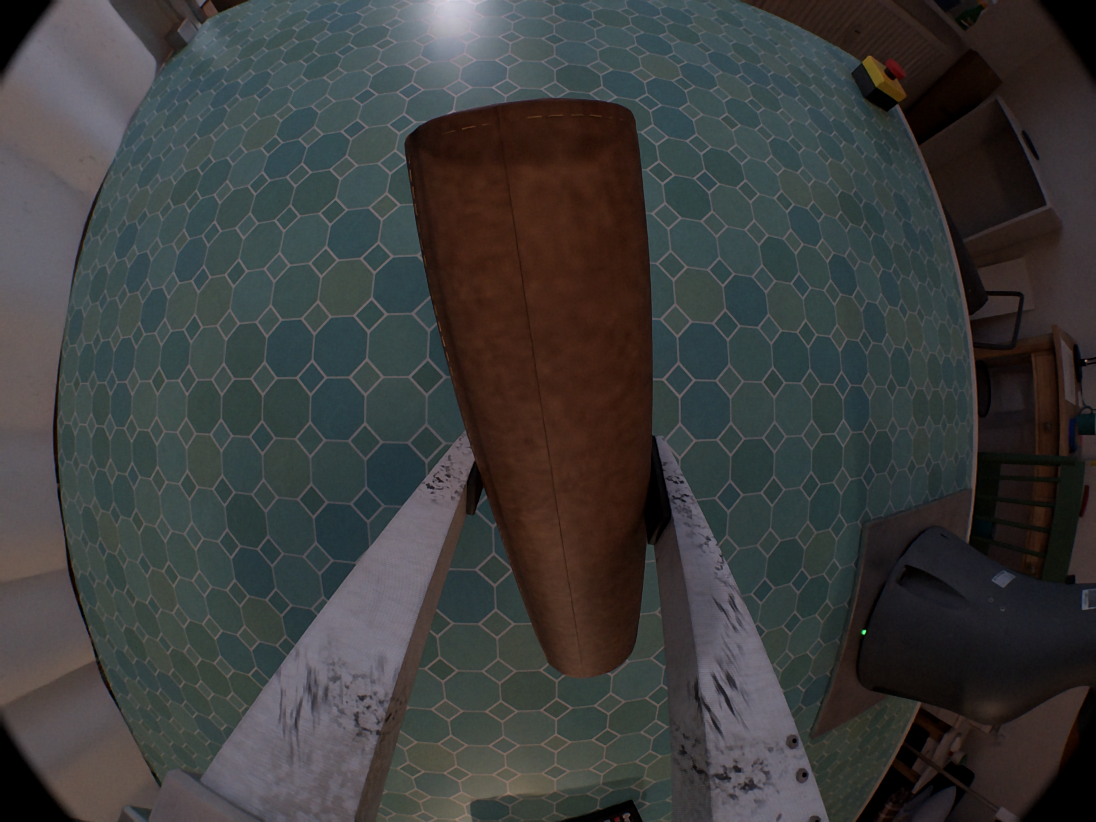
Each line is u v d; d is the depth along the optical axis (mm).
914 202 344
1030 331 779
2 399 127
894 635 249
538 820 247
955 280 346
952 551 250
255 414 249
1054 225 512
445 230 53
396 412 262
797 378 297
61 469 208
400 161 272
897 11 514
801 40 347
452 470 82
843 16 667
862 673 275
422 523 68
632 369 69
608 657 121
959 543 257
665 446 103
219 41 254
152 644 214
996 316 971
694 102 306
